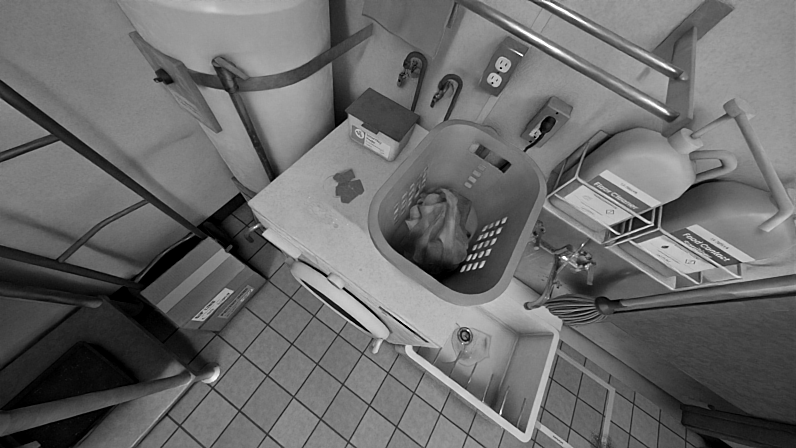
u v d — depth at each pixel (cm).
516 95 67.3
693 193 56.3
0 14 52.2
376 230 45.5
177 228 121.5
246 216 148.4
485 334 141.7
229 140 75.0
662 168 50.1
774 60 41.5
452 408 126.5
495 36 60.4
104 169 65.2
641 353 133.5
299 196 67.3
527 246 108.2
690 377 125.4
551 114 61.2
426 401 125.7
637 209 57.8
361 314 77.4
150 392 77.7
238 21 47.7
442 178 73.7
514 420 110.2
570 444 129.2
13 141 63.4
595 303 97.4
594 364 148.8
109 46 67.8
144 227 106.8
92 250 94.6
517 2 53.9
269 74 58.5
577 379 143.4
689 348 111.8
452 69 71.8
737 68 44.2
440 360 132.0
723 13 40.8
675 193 51.6
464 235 67.4
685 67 37.3
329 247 63.0
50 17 57.4
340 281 65.0
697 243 55.9
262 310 129.5
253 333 124.6
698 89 48.5
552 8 39.5
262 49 53.4
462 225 71.4
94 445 85.9
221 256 106.1
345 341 130.4
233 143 75.8
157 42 51.6
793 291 64.4
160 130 90.2
